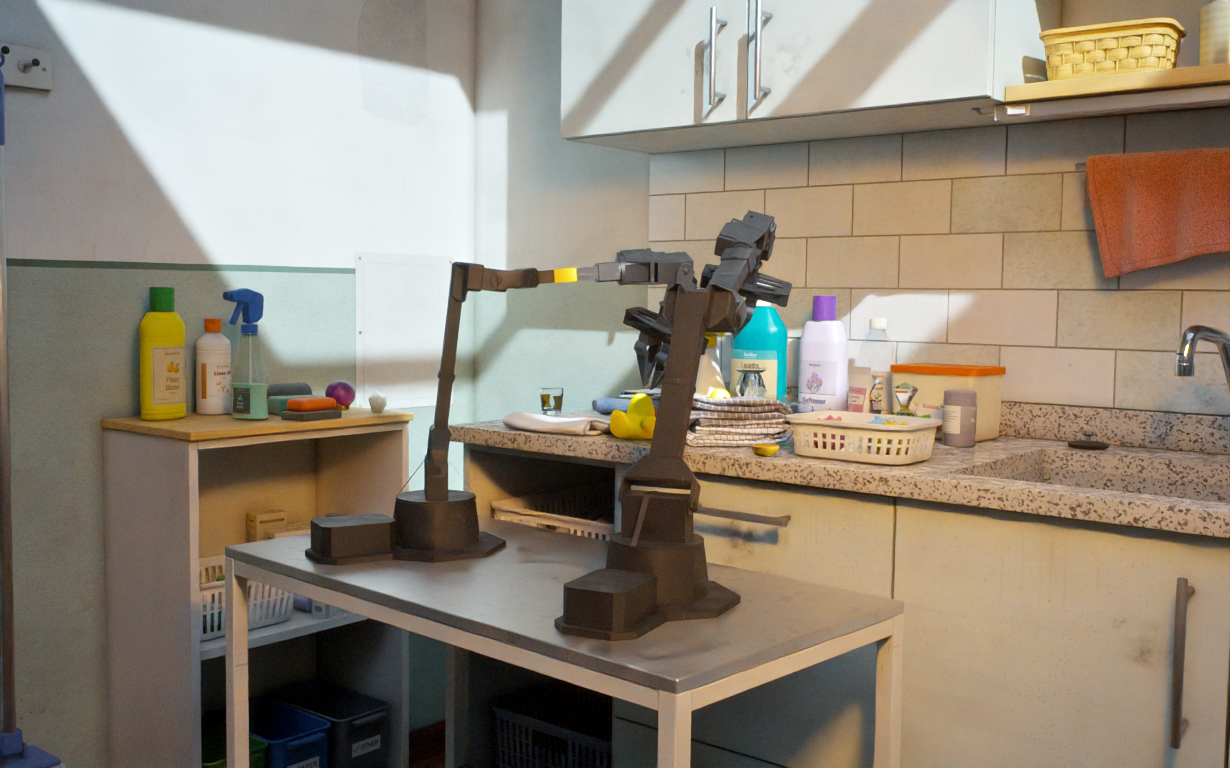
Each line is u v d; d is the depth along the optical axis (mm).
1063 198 2059
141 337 2238
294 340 2599
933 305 2219
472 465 2232
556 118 2803
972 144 2157
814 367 2260
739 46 2116
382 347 2784
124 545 2242
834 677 1735
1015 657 1563
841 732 1732
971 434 1954
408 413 2454
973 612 1596
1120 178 1921
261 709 2532
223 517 2479
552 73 2804
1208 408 1929
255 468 2532
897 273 2261
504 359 2947
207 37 2399
